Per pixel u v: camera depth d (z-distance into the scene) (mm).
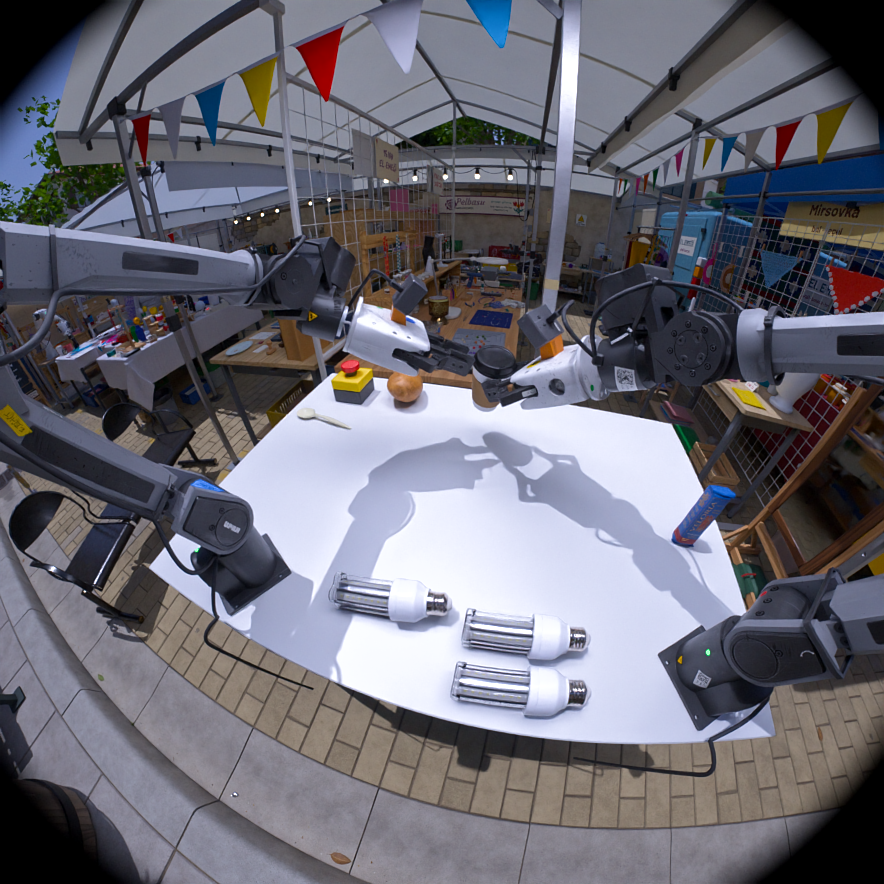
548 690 206
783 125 494
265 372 1419
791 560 991
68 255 92
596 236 4697
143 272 141
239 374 2868
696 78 490
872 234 581
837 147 516
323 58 436
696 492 430
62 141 520
